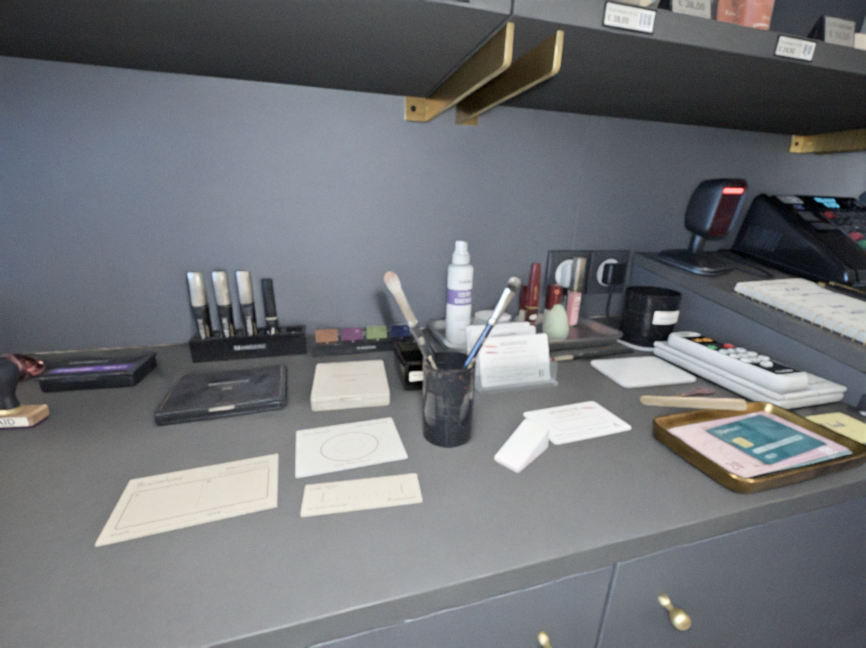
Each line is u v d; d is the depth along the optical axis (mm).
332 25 329
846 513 334
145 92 470
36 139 456
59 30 354
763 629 361
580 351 583
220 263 551
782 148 760
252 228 548
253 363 511
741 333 551
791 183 794
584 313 753
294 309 599
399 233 607
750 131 727
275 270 574
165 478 298
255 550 241
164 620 200
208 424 373
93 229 498
